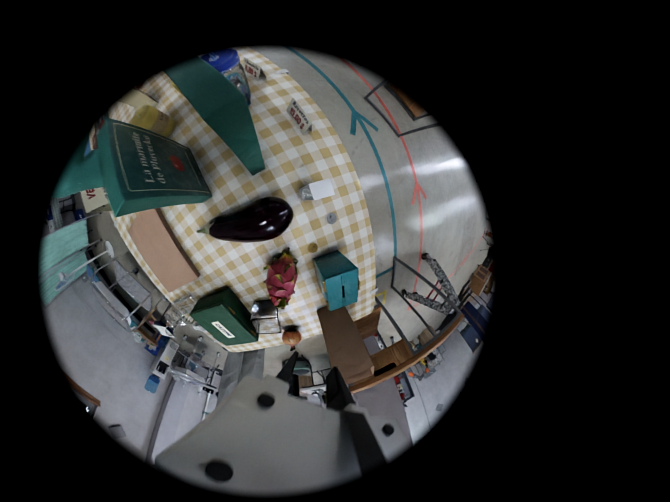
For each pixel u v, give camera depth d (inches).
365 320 33.07
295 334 16.46
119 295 67.41
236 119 2.01
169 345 84.41
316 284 13.94
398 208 29.40
